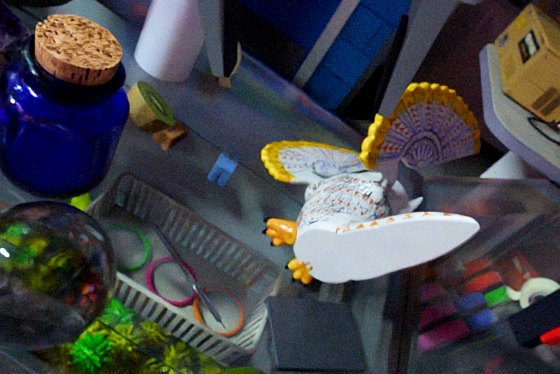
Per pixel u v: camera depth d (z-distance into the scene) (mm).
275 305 443
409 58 135
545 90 1111
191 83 772
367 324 547
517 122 1067
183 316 495
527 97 1133
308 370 420
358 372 447
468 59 3127
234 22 152
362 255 422
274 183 834
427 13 121
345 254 431
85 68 330
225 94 763
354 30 2472
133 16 727
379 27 2422
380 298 558
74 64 326
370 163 448
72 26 351
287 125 747
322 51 2575
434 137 516
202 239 609
